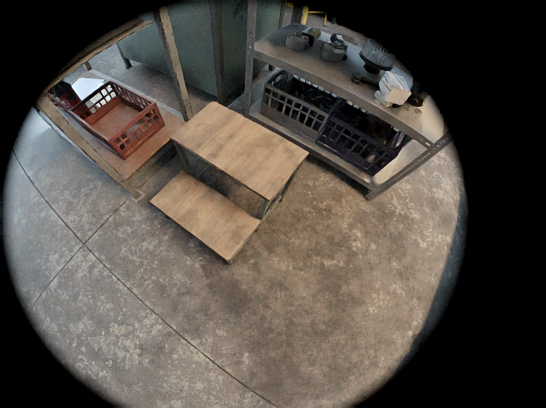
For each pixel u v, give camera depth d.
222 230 0.842
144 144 1.037
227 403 0.794
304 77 0.785
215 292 0.964
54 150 1.275
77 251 1.036
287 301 0.948
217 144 0.724
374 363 0.835
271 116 1.146
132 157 1.010
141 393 0.802
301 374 0.834
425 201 1.121
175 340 0.890
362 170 1.041
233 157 0.704
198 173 1.189
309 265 1.004
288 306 0.940
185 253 1.029
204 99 1.400
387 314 0.913
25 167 1.236
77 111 1.047
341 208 1.108
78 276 0.987
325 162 1.211
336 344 0.875
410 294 0.941
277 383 0.823
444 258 0.998
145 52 1.269
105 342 0.880
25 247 1.037
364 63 0.795
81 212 1.110
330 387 0.807
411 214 1.093
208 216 0.863
